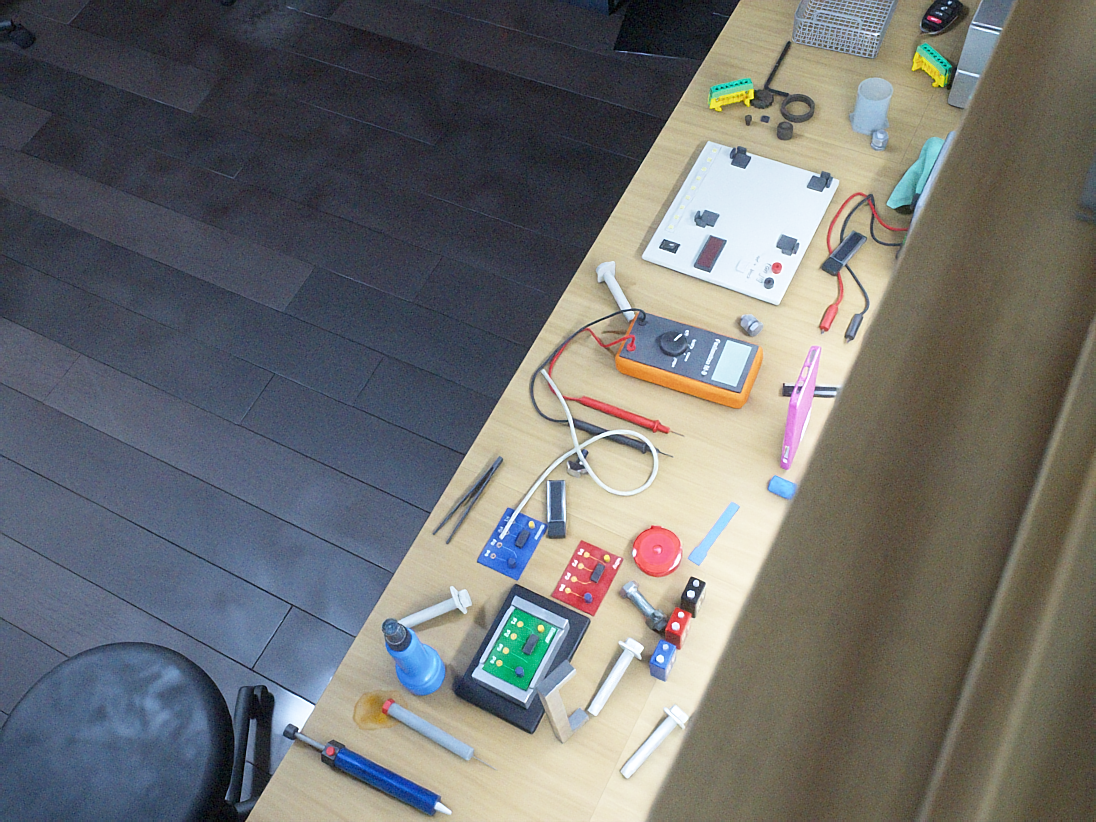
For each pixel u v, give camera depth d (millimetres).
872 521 333
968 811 281
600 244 1351
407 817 1042
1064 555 233
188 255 2558
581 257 2419
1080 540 225
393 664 1118
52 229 2650
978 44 1293
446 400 2277
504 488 1201
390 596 1155
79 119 2830
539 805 1033
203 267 2534
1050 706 210
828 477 342
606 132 2591
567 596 1130
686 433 1208
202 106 2799
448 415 2259
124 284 2537
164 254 2568
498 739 1068
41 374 2436
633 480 1187
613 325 1290
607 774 1039
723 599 1110
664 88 2639
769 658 316
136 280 2539
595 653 1098
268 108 2767
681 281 1309
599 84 2671
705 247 1307
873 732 303
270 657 2045
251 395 2342
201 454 2284
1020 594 307
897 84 1422
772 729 306
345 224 2547
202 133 2751
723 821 296
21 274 2590
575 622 1106
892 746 300
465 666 1108
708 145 1393
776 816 295
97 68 2920
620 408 1233
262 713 1994
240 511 2206
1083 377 337
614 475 1193
